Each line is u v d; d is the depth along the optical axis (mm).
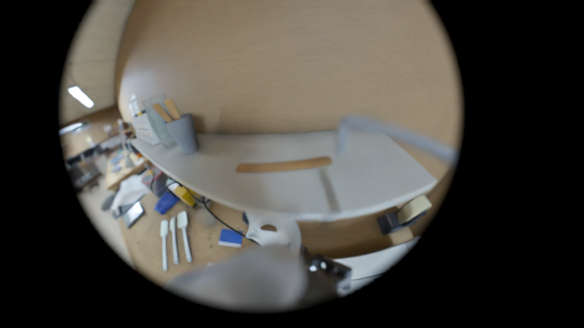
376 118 157
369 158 98
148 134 253
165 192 409
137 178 575
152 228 187
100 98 869
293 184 106
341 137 53
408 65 91
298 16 141
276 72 191
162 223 230
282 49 173
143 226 173
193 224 276
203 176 136
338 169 106
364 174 82
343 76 157
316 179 104
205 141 256
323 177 103
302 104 199
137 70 356
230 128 270
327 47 148
